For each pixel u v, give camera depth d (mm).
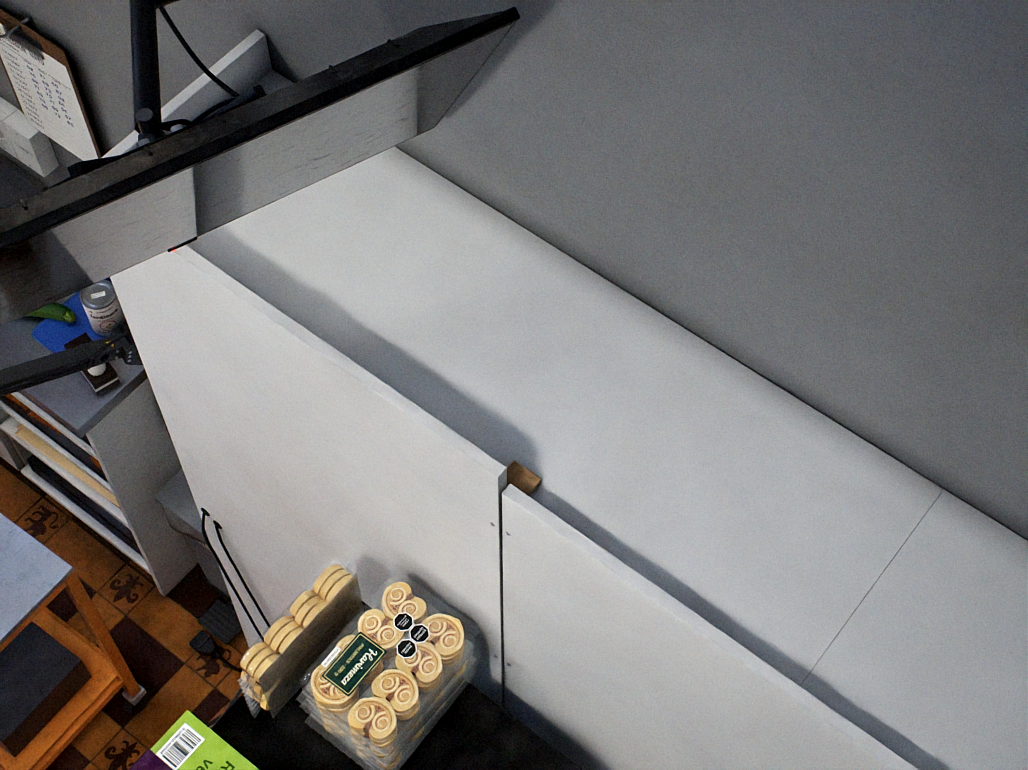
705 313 2036
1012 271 1610
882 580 1893
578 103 1894
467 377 2048
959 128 1518
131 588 3863
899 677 1828
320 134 1701
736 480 1966
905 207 1645
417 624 2286
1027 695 1818
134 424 3289
